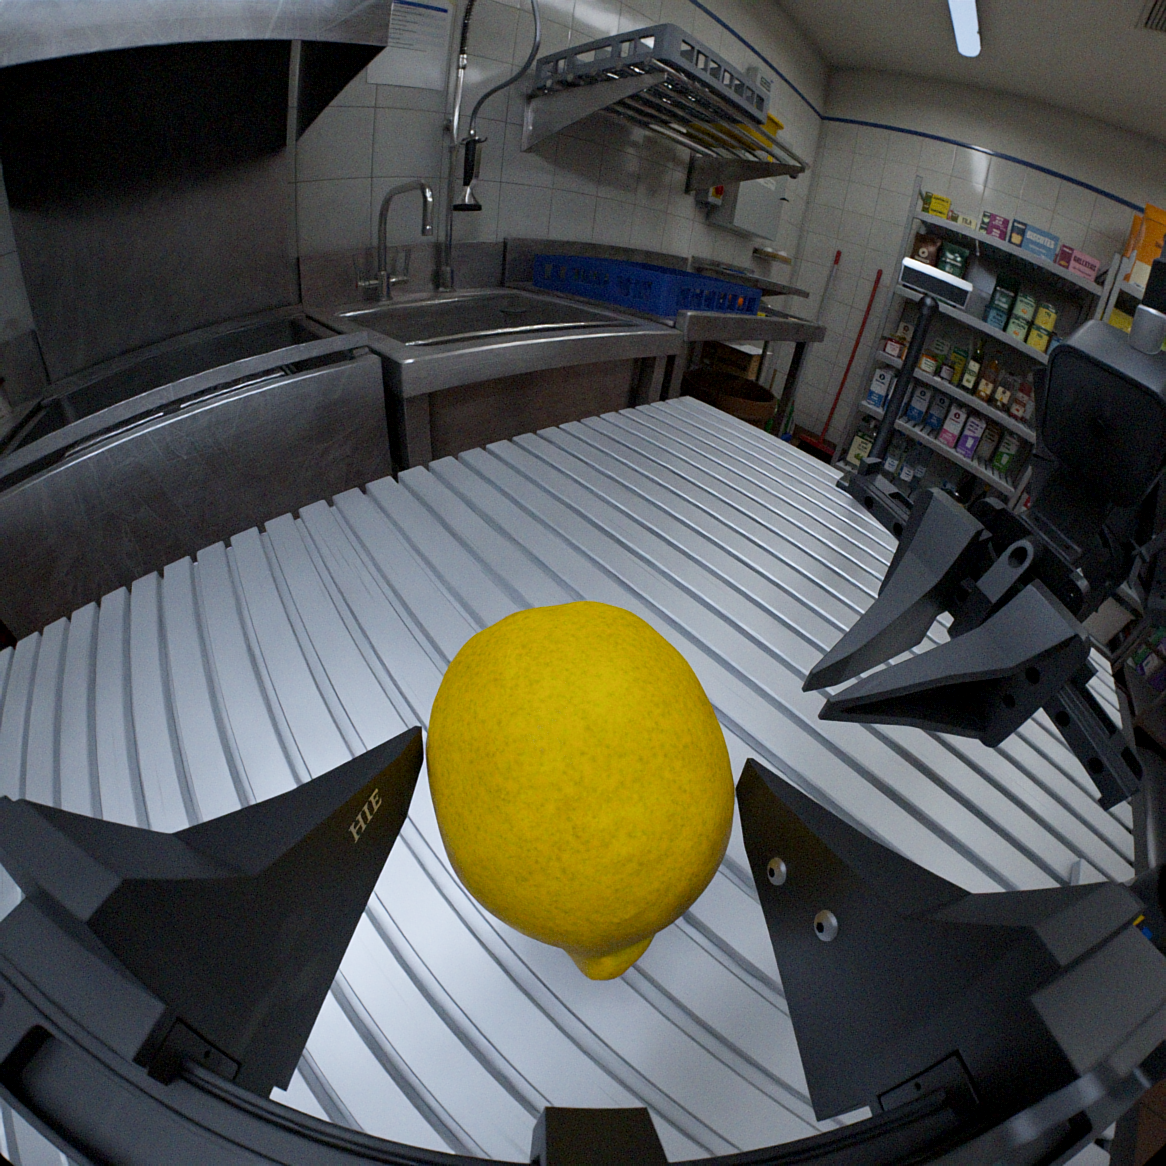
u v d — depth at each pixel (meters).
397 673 0.268
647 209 1.407
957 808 0.209
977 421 1.609
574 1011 0.134
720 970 0.150
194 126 0.405
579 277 1.185
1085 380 0.071
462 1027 0.128
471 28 0.628
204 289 0.642
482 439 0.765
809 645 0.322
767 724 0.265
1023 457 1.666
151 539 0.415
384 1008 0.122
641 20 0.813
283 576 0.320
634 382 1.956
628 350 0.800
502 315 1.188
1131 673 0.959
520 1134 0.084
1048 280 1.164
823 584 0.383
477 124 0.855
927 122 1.208
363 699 0.250
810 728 0.267
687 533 0.418
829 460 2.521
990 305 1.316
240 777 0.202
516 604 0.343
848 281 2.085
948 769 0.233
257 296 0.741
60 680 0.197
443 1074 0.103
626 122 1.044
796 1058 0.109
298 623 0.300
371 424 0.582
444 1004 0.136
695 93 0.751
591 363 0.830
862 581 0.392
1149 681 0.912
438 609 0.314
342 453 0.574
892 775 0.233
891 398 0.458
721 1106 0.095
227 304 0.700
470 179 0.844
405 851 0.185
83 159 0.287
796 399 2.714
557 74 0.751
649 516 0.433
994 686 0.107
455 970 0.143
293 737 0.221
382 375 0.553
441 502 0.417
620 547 0.391
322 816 0.055
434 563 0.351
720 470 0.530
